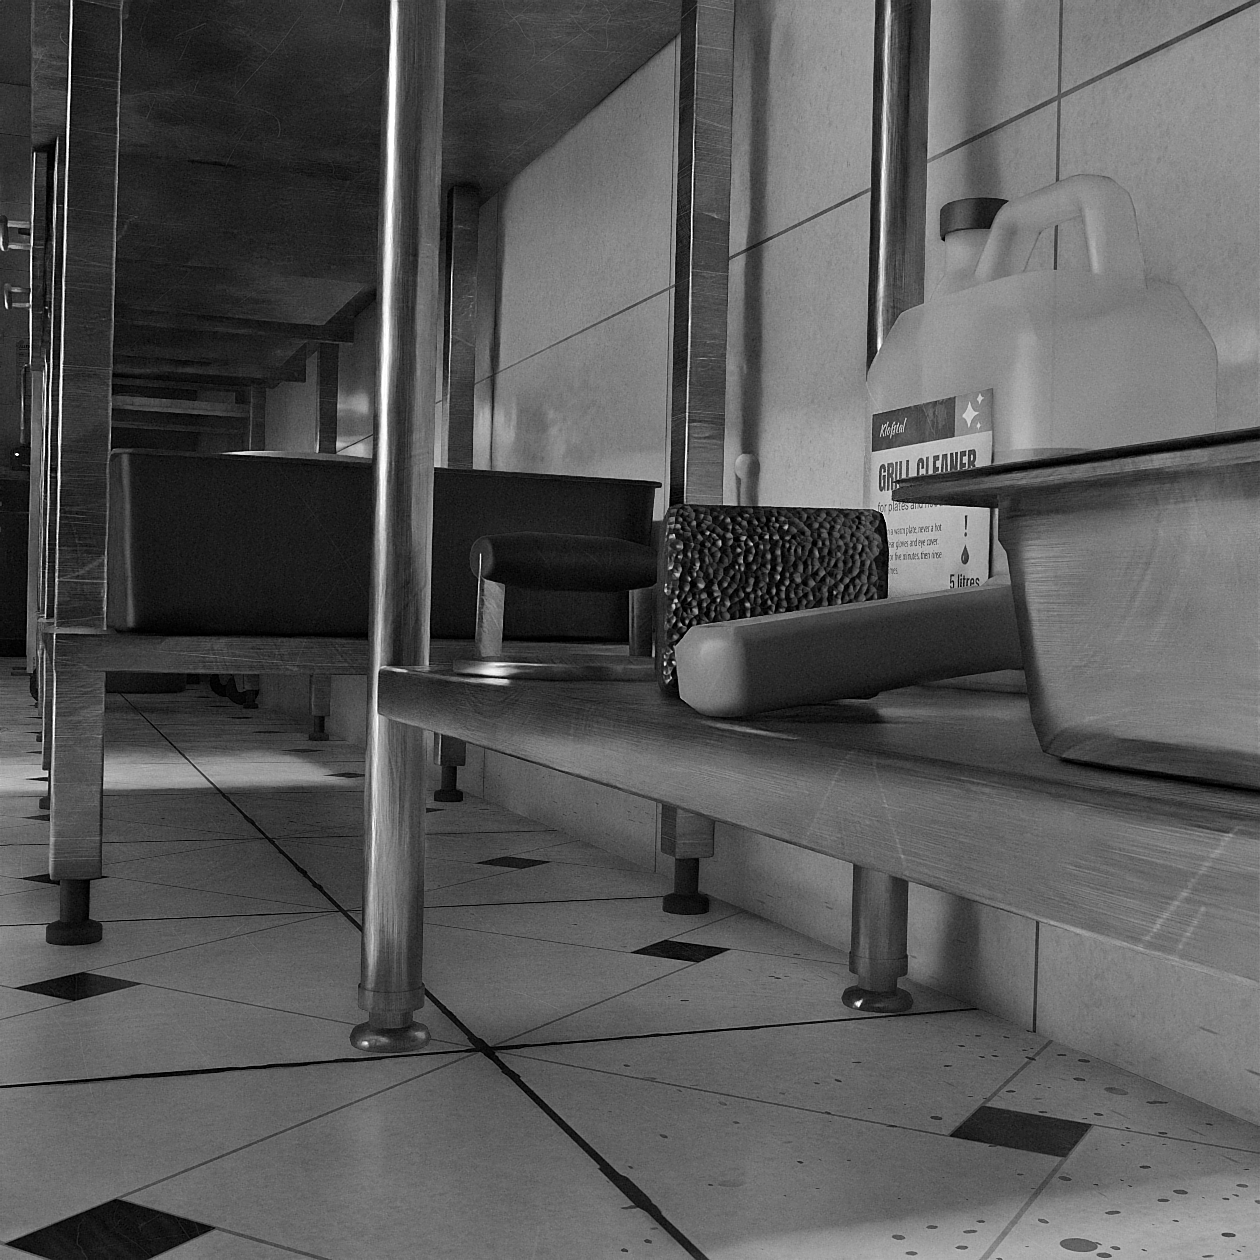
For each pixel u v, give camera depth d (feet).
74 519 3.852
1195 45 2.859
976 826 1.110
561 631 4.613
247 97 5.876
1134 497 1.034
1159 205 2.946
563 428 6.235
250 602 4.243
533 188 6.677
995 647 1.690
